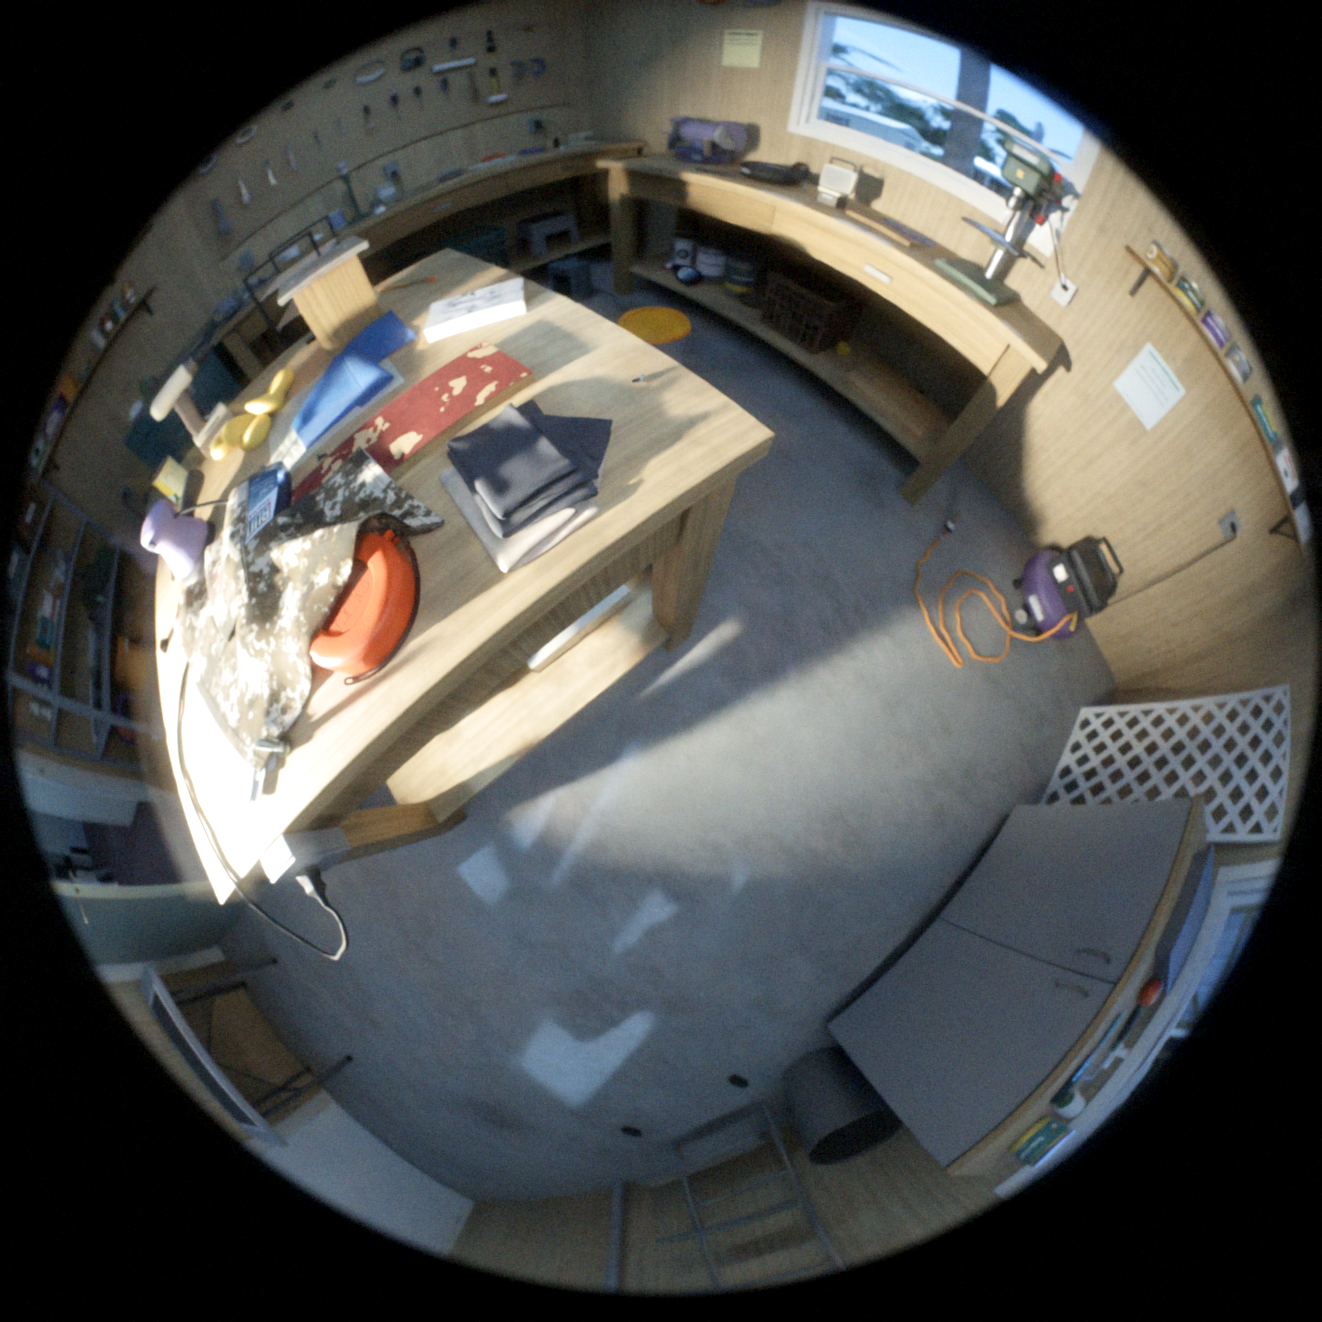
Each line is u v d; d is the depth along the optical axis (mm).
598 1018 878
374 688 347
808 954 951
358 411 460
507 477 387
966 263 691
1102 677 1216
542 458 396
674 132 829
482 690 518
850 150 666
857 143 610
